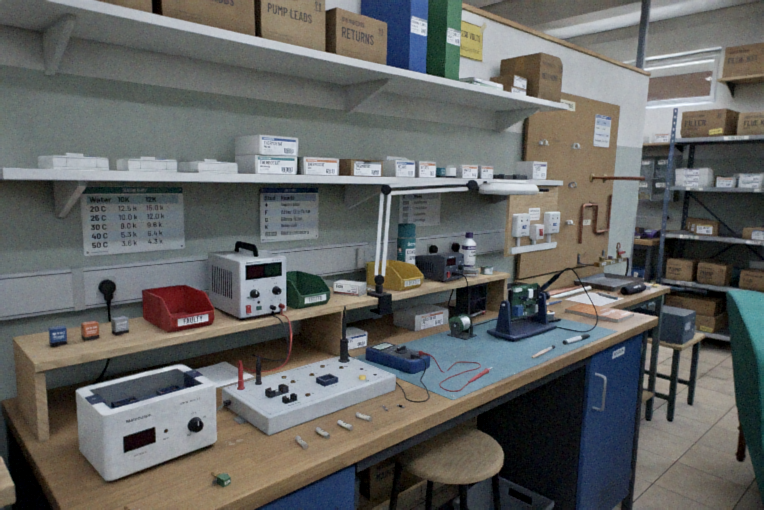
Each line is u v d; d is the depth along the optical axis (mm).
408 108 2001
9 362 1229
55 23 1106
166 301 1346
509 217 2103
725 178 4298
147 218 1391
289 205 1684
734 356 2505
